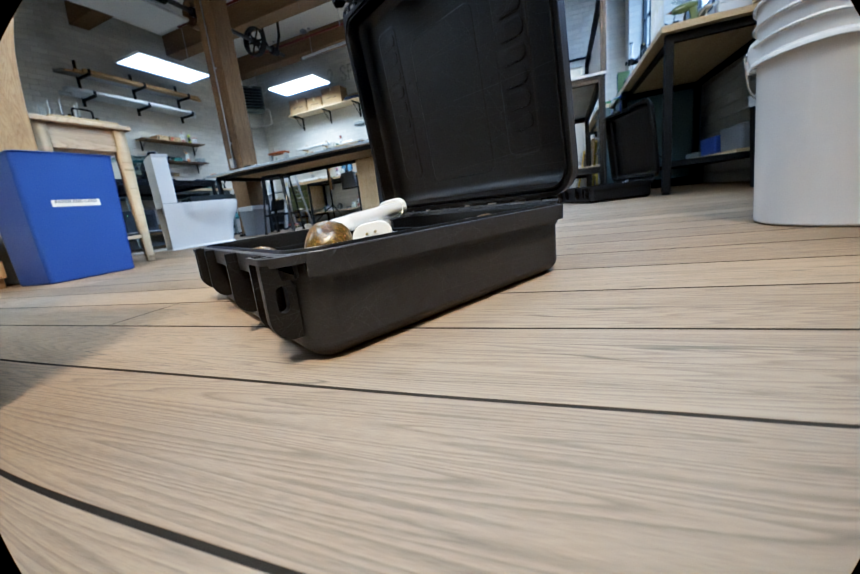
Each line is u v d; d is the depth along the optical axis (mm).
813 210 572
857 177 523
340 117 8198
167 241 3368
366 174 3993
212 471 175
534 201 540
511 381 224
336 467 167
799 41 539
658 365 219
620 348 248
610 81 6284
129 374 318
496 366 247
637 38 5737
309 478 162
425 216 726
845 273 340
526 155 569
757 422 160
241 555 128
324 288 275
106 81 5673
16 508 164
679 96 2908
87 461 196
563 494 136
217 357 333
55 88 5173
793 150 582
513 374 233
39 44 4982
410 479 154
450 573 113
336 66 7945
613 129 2376
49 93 5106
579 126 7175
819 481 127
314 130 8503
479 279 390
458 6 570
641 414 176
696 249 524
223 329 425
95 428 231
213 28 4461
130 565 129
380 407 214
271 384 262
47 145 1657
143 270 1447
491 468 154
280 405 231
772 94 603
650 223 871
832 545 105
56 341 472
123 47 6035
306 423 207
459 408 203
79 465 193
